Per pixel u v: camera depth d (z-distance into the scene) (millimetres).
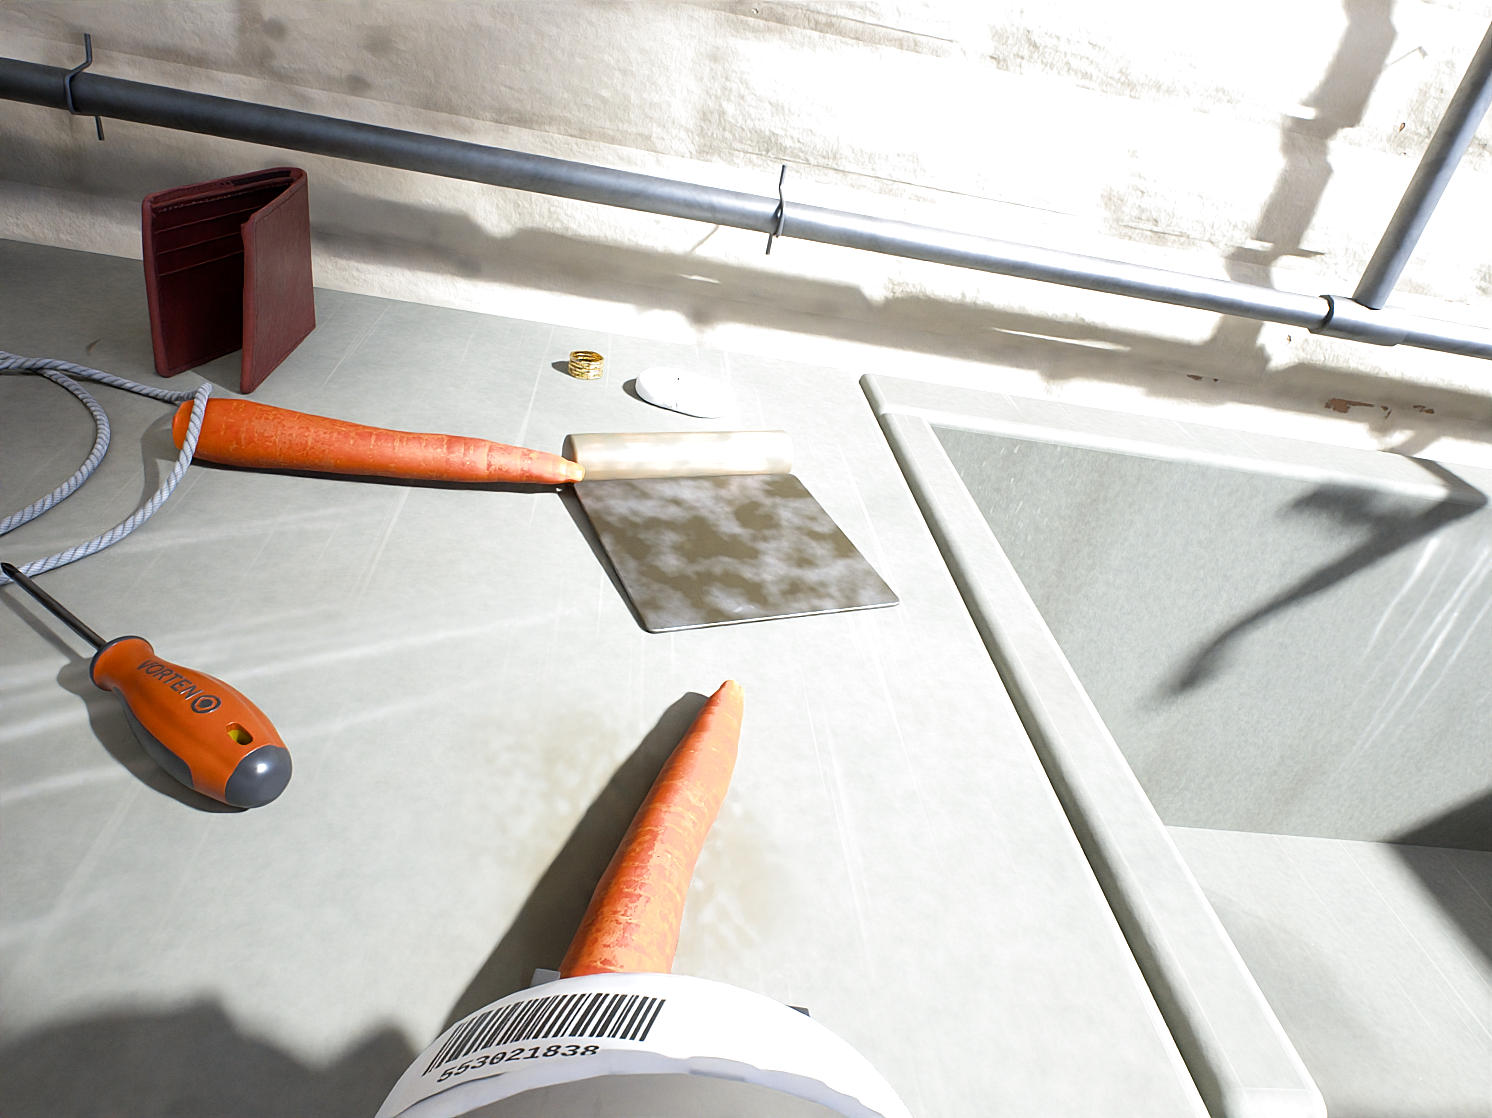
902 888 292
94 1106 202
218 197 480
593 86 593
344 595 362
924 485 546
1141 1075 254
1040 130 628
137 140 588
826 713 356
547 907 263
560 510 445
